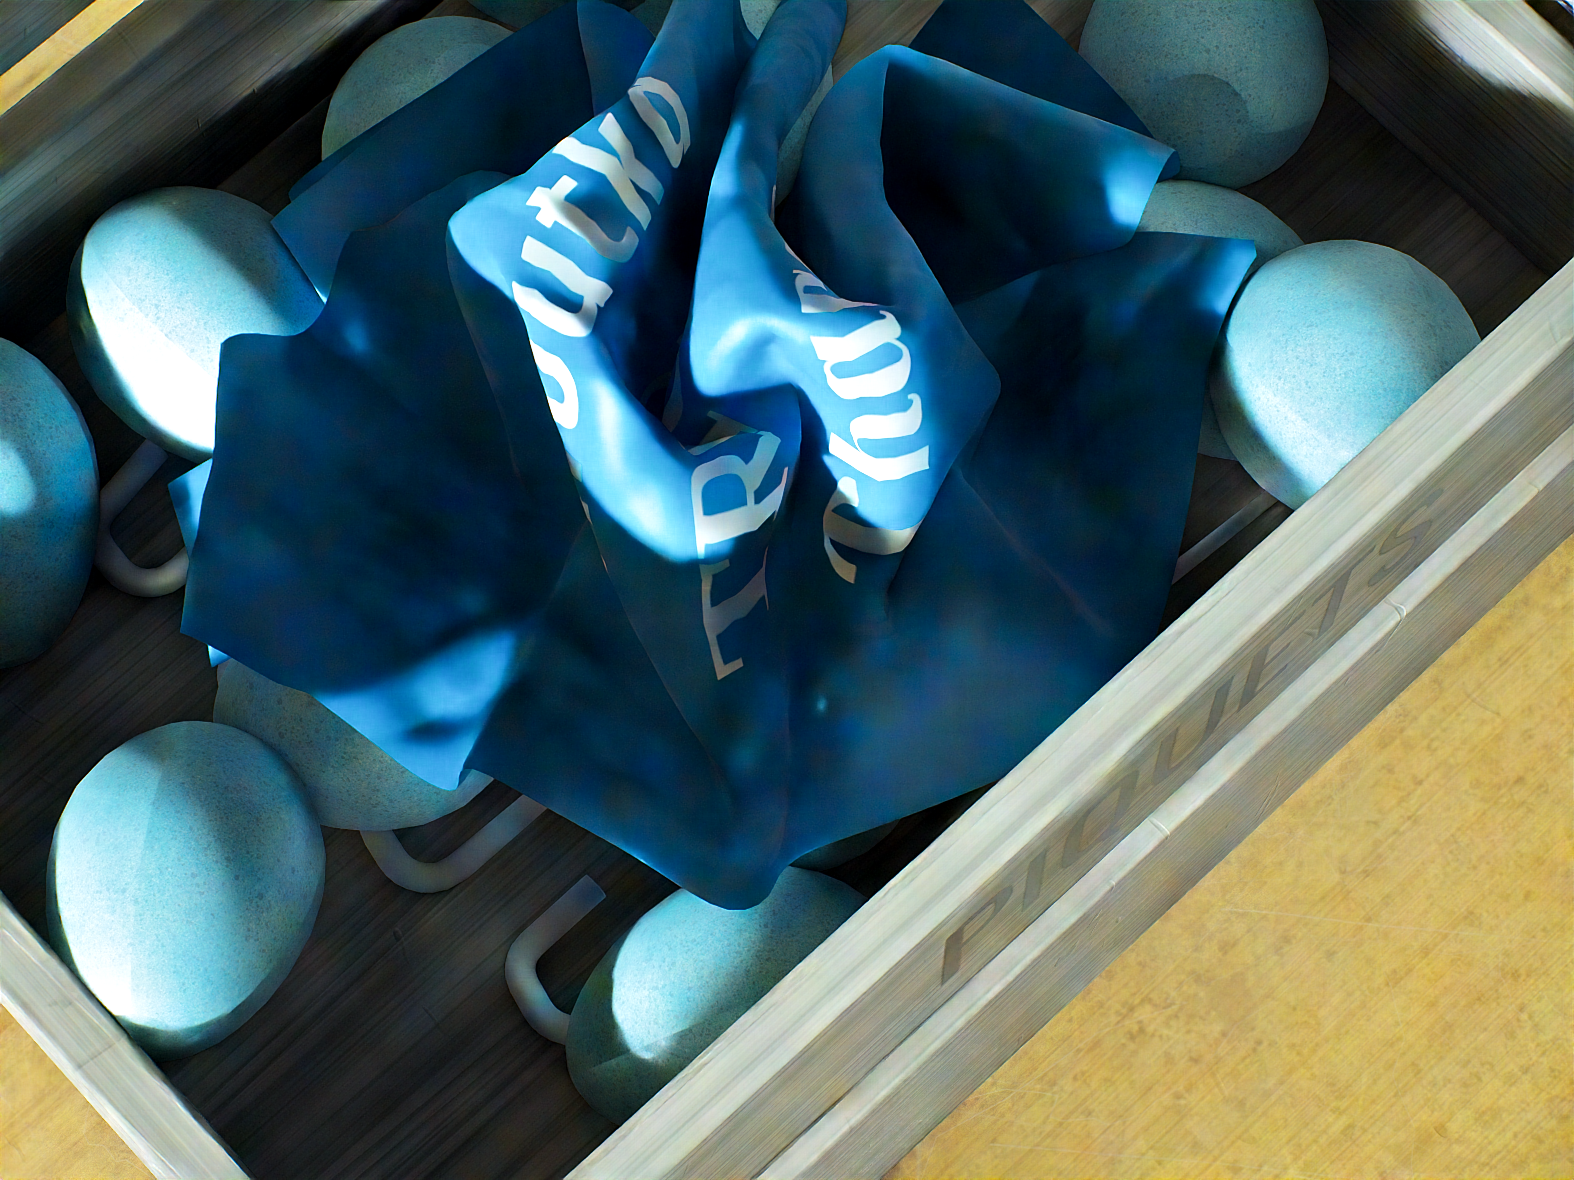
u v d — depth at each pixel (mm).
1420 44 935
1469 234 970
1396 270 859
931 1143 911
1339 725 908
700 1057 715
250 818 845
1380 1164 908
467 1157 899
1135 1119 912
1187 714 751
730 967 852
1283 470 855
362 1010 910
